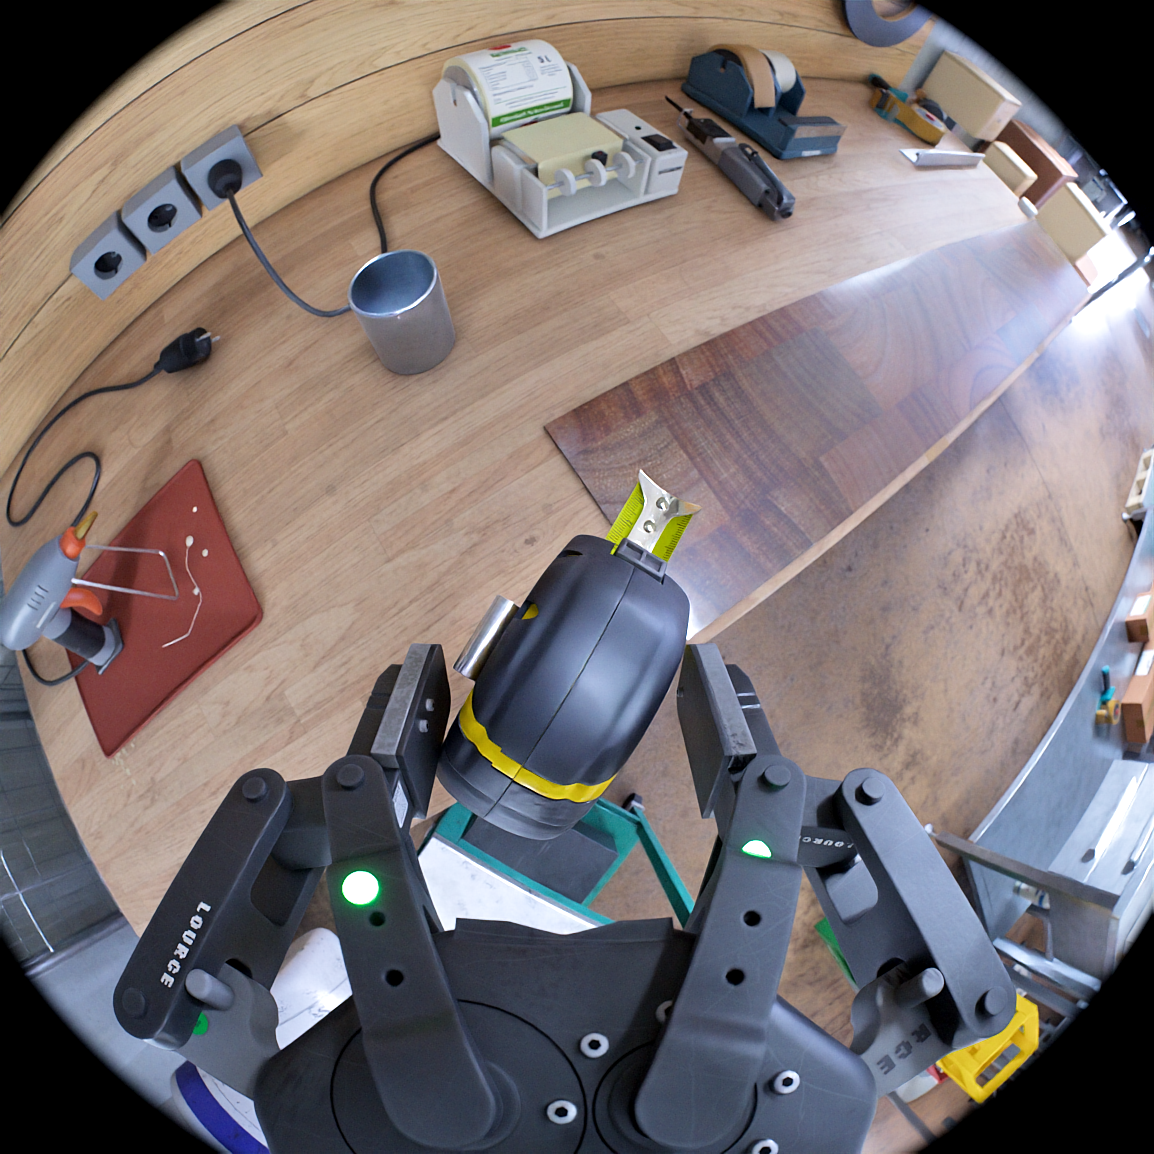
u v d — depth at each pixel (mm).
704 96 488
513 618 105
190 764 365
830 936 1088
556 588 105
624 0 333
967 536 1383
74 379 409
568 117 383
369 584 396
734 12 376
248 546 396
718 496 413
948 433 441
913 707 1296
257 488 403
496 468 413
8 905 424
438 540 403
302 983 215
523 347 429
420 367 411
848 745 1275
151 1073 449
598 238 452
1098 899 460
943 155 508
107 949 669
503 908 437
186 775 363
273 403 415
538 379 425
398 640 391
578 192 445
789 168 492
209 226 397
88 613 374
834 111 539
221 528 391
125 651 372
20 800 680
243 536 397
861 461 425
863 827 66
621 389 423
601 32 389
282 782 74
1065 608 1372
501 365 426
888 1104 1015
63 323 328
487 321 432
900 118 546
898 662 1313
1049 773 1039
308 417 414
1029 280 503
